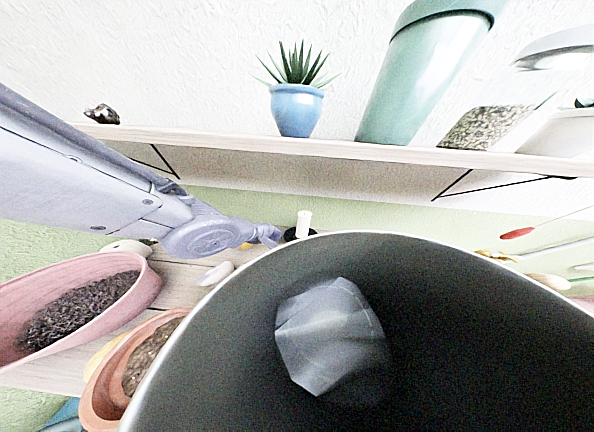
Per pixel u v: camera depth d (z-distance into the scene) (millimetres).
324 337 196
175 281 330
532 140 197
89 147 50
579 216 381
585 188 314
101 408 130
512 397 88
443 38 113
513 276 107
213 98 246
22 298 230
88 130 172
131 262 307
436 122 242
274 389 120
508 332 105
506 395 90
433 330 151
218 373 82
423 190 362
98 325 203
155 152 349
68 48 213
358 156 165
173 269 357
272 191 420
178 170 389
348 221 506
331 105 238
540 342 92
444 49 117
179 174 401
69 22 192
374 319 224
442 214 428
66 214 53
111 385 148
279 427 92
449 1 101
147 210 71
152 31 191
